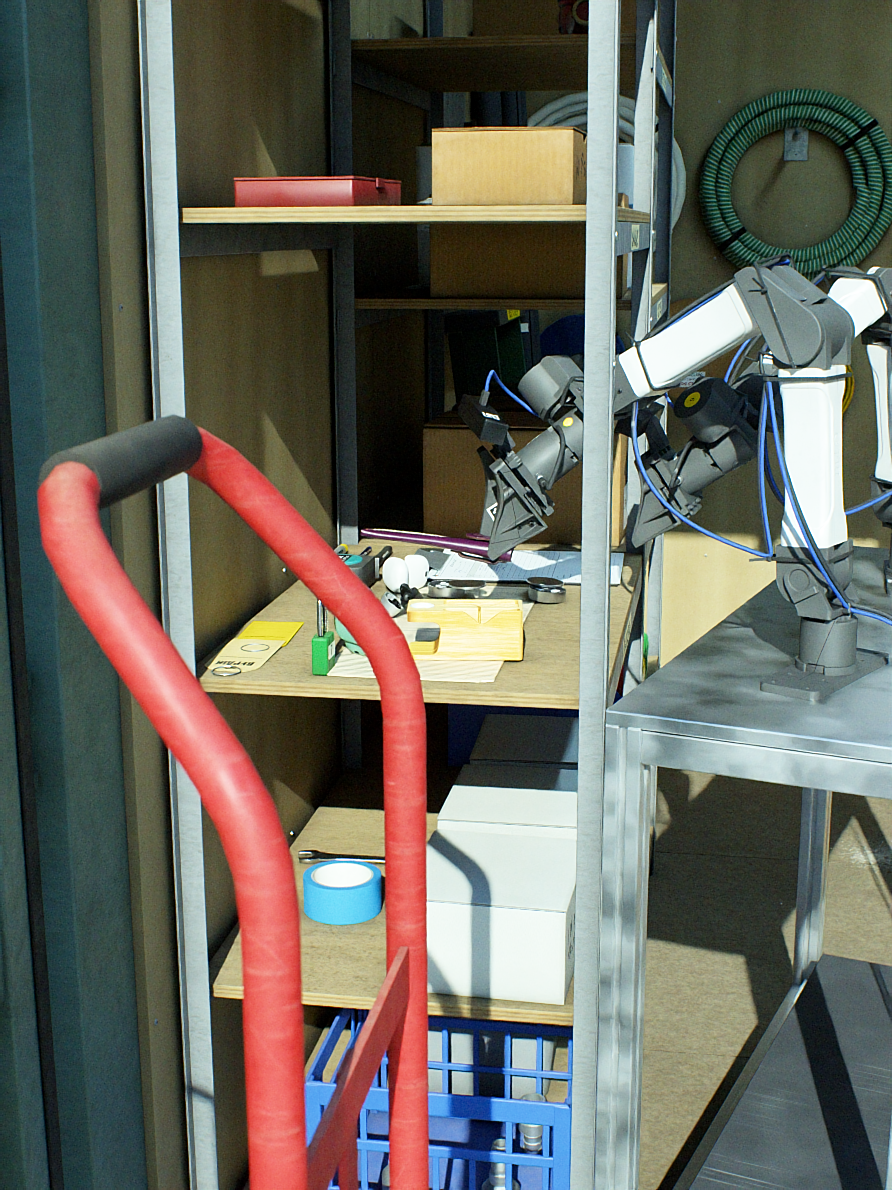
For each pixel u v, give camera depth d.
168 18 1.624
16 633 1.399
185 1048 1.872
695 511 2.052
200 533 1.900
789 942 3.121
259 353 2.115
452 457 2.559
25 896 1.440
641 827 1.673
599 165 1.583
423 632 1.992
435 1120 2.275
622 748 1.660
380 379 2.868
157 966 1.800
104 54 1.551
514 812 2.111
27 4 1.402
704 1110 2.524
